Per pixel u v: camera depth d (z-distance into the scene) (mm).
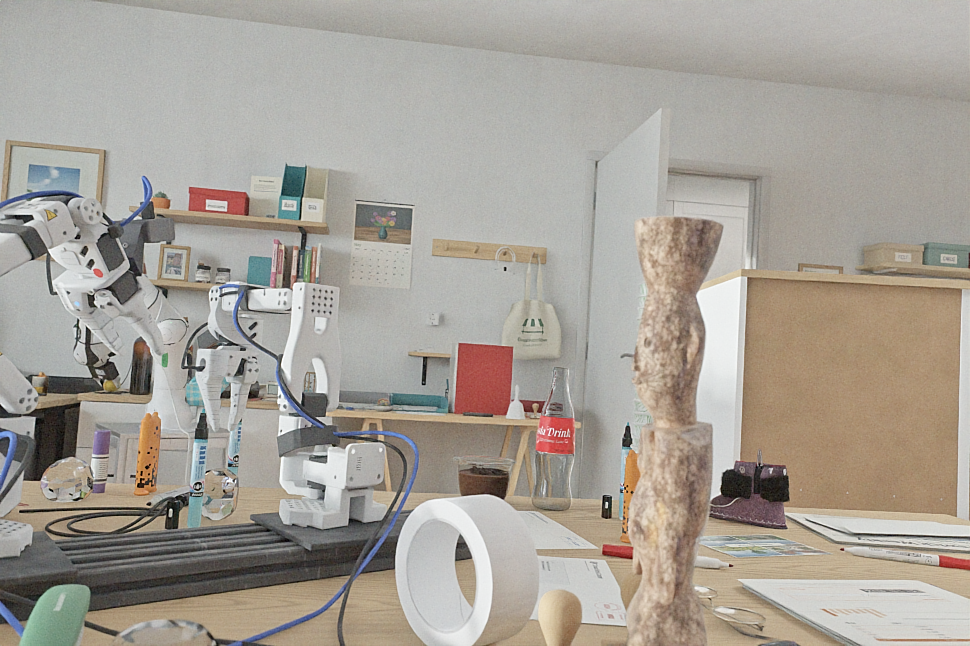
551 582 758
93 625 550
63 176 3663
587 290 3993
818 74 4072
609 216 3763
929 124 4316
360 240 3848
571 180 4018
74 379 3354
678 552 432
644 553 452
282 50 3841
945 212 4306
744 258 6096
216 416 953
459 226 3925
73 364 3642
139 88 3738
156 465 1106
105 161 3702
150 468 1092
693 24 3572
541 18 3595
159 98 3749
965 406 1764
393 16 3667
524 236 3970
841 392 1770
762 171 4153
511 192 3971
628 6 3432
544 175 3999
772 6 3367
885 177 4266
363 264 3845
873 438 1764
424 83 3933
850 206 4230
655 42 3784
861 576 870
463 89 3960
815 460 1762
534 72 4016
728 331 1842
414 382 3858
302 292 848
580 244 4010
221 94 3790
